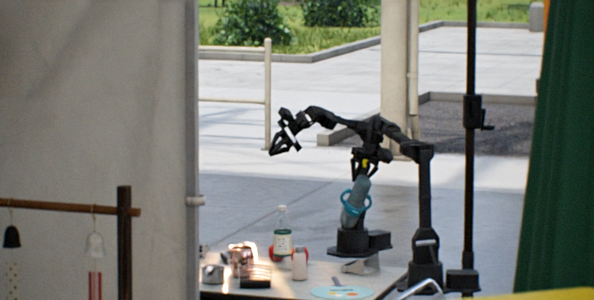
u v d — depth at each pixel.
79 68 4.559
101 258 4.622
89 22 4.561
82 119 4.587
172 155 4.473
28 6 4.610
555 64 3.255
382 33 13.671
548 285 3.223
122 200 4.260
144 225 4.531
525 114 16.848
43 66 4.636
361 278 5.751
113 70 4.533
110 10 4.508
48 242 4.657
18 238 4.396
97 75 4.549
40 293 4.684
